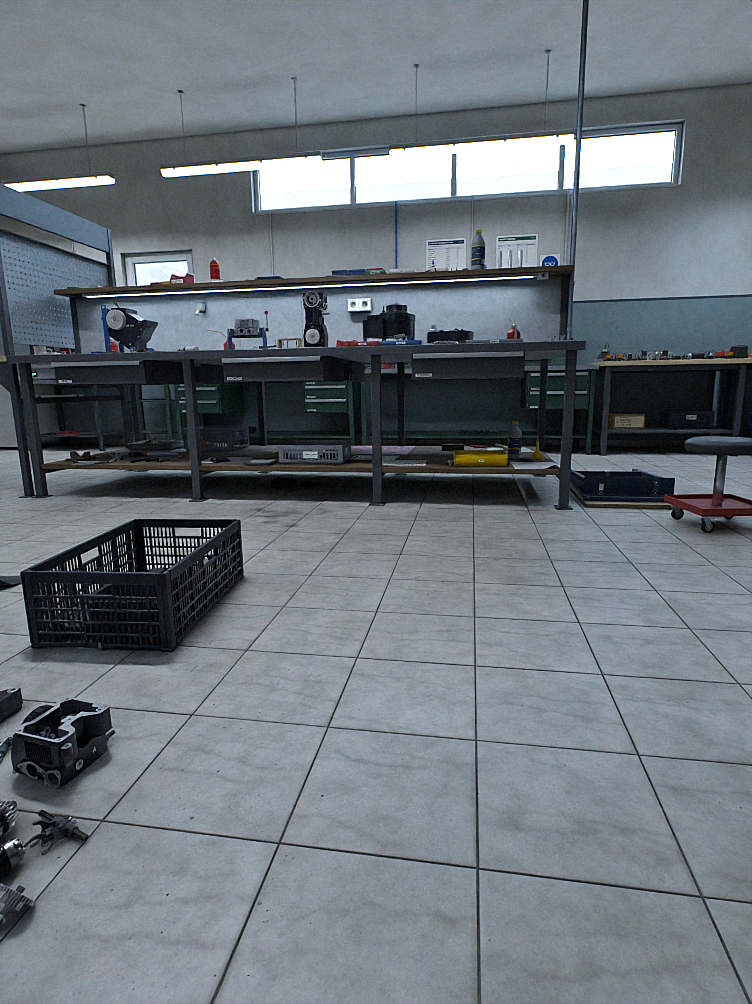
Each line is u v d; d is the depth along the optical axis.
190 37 4.392
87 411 6.971
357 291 3.619
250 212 6.167
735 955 0.678
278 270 6.241
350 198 6.039
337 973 0.664
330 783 0.981
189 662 1.422
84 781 0.995
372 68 4.857
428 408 6.267
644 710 1.186
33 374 6.410
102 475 4.545
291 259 6.194
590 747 1.068
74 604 1.688
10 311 3.532
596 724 1.140
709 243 5.498
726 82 5.167
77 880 0.795
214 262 3.801
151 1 3.978
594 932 0.709
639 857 0.820
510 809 0.916
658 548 2.338
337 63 4.774
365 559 2.246
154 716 1.190
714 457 5.097
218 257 6.323
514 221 5.747
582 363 5.907
